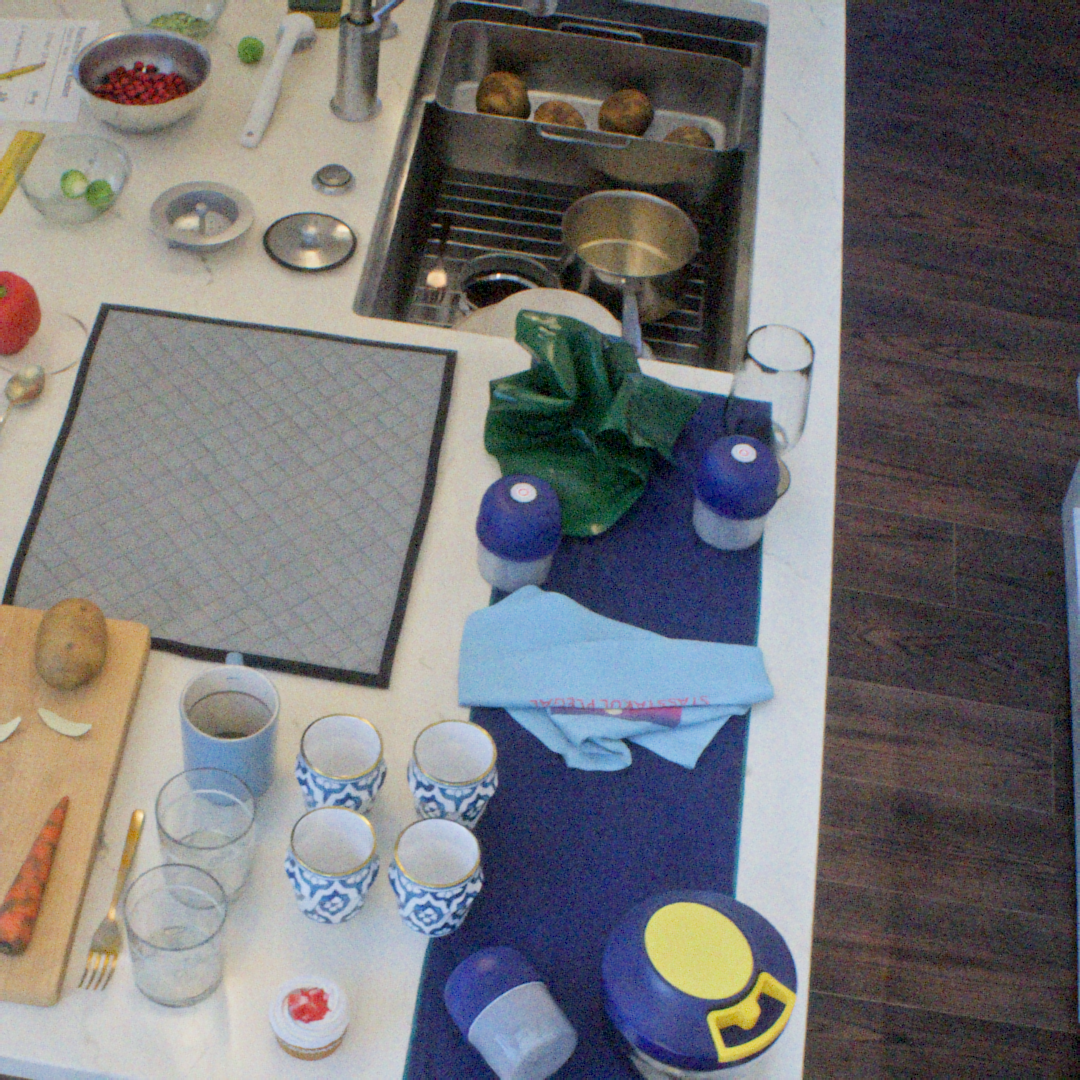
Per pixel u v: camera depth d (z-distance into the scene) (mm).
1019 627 3422
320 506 2229
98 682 2060
